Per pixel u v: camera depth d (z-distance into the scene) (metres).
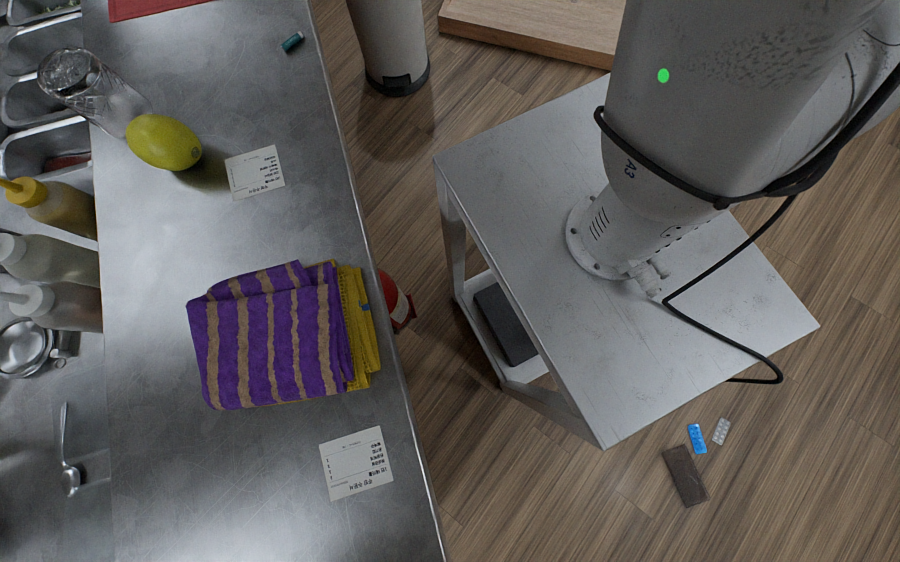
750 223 1.565
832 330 1.453
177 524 0.439
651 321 0.453
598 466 1.353
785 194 0.213
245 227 0.527
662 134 0.178
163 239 0.525
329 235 0.522
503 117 1.712
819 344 1.442
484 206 0.494
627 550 1.288
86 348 0.641
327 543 0.430
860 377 1.410
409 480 0.445
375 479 0.445
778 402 1.394
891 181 1.597
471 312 1.348
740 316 0.453
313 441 0.457
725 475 1.338
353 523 0.435
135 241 0.525
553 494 1.334
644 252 0.400
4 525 0.577
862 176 1.605
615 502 1.324
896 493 1.316
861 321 1.460
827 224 1.557
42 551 0.568
